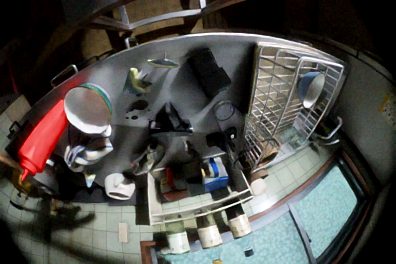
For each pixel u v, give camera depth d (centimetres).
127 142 29.9
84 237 29.8
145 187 51.2
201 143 36.8
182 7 59.7
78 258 19.5
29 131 16.3
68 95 13.4
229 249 32.9
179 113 27.5
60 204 40.3
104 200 46.0
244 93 27.4
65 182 38.3
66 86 15.5
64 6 8.5
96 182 42.0
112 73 17.7
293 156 52.0
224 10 63.9
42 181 18.4
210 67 18.9
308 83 19.3
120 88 20.1
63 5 8.1
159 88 22.3
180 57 19.1
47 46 39.8
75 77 15.4
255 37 18.0
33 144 8.0
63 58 54.8
